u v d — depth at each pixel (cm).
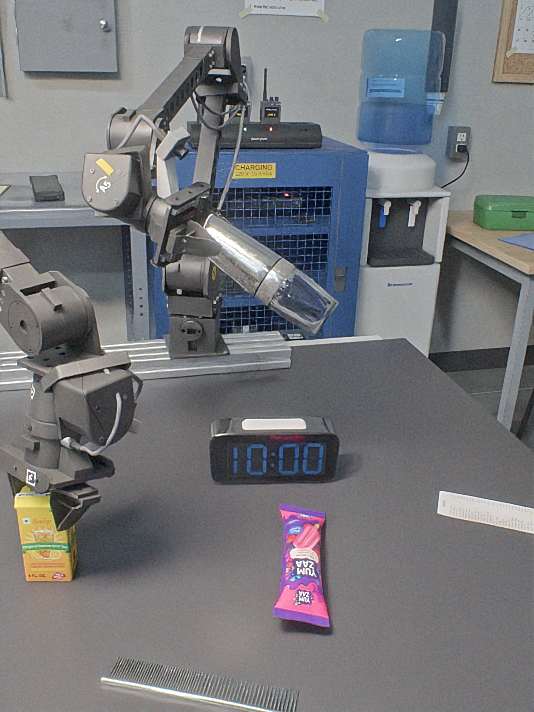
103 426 67.4
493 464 102.5
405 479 98.3
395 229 241.9
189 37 116.1
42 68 212.3
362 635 71.4
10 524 86.3
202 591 76.7
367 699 64.2
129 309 256.8
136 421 81.1
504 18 246.6
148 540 84.4
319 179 206.0
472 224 248.7
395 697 64.4
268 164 200.4
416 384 126.9
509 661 68.6
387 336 245.7
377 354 139.1
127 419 69.9
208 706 63.0
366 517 89.9
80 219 180.5
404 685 65.7
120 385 67.9
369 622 73.1
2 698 62.9
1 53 211.7
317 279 243.4
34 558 75.7
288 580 74.3
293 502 92.5
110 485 94.8
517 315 215.3
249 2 226.0
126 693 64.0
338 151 206.3
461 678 66.6
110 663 67.1
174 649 69.0
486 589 78.1
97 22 210.8
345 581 78.8
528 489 96.7
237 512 90.1
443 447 106.6
